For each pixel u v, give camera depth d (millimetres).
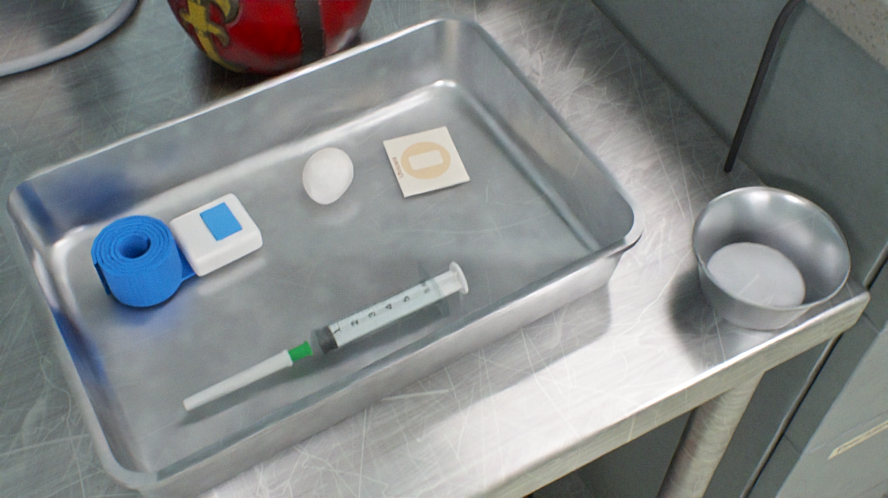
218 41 548
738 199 495
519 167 546
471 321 437
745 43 556
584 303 496
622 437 473
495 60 538
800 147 548
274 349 480
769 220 502
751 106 507
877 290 542
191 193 535
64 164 490
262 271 506
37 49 602
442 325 487
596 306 495
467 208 530
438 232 521
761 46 545
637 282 504
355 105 560
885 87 479
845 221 539
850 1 464
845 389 603
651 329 488
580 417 460
